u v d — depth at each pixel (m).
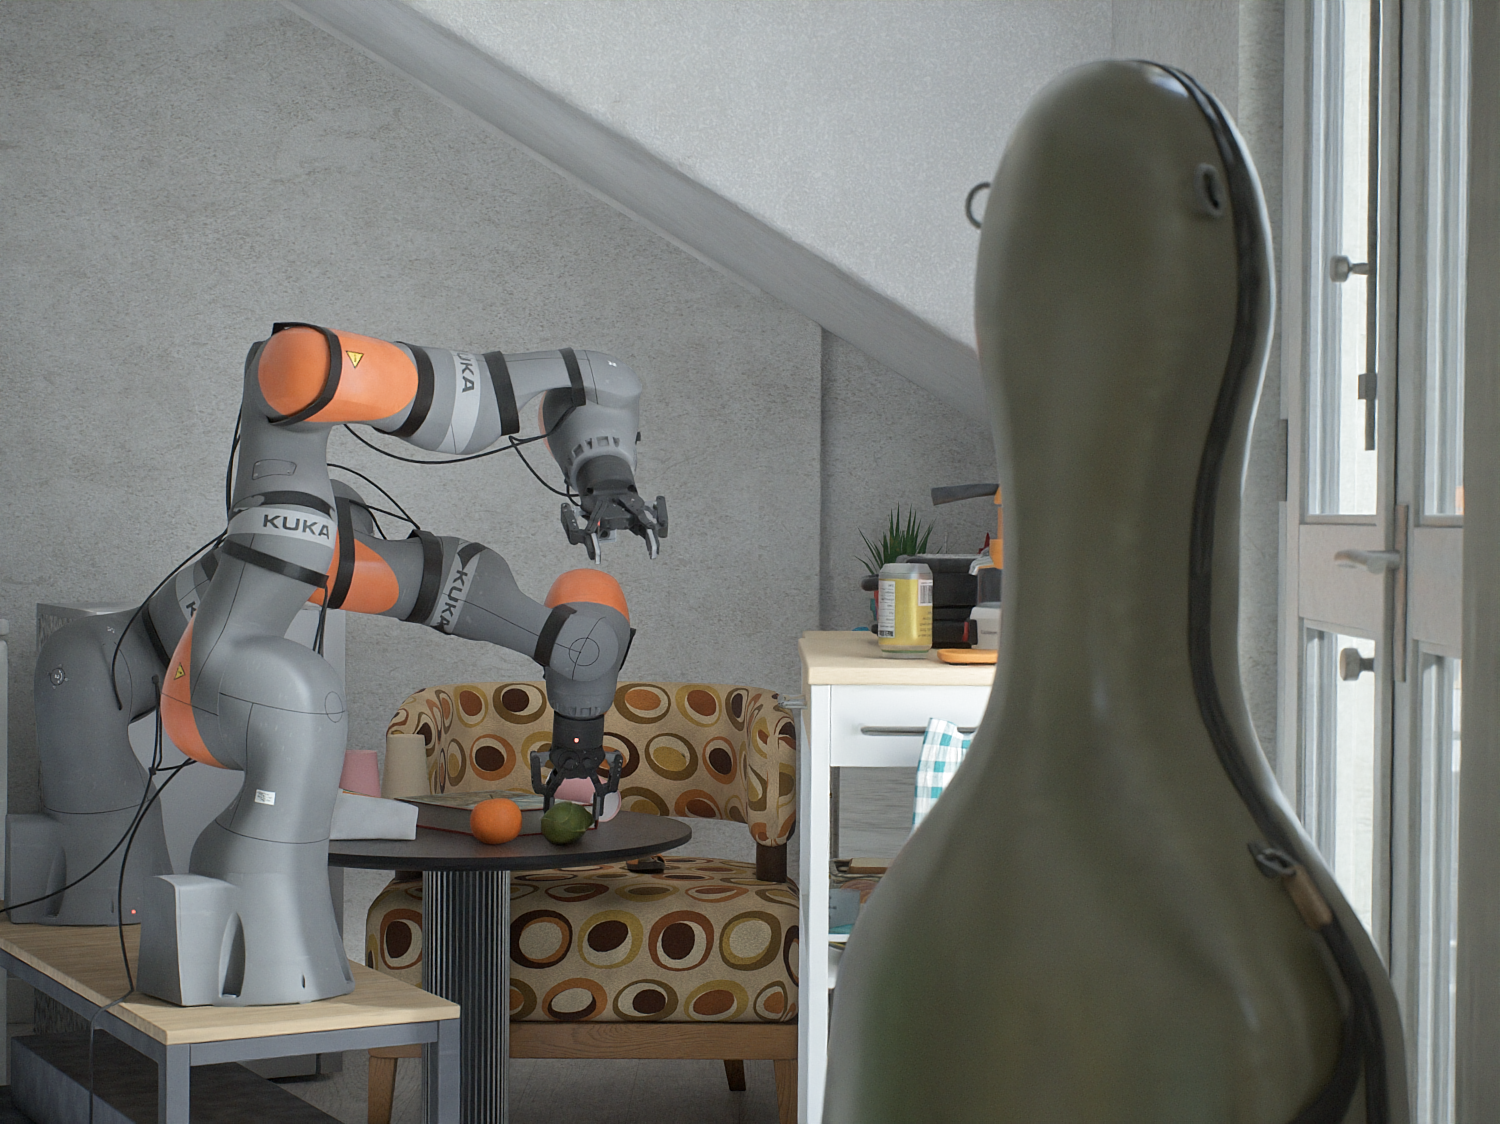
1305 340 2.863
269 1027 3.135
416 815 3.965
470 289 5.323
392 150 5.320
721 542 5.328
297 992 3.251
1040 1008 1.716
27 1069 3.868
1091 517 1.746
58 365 5.331
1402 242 2.409
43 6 5.320
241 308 5.327
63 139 5.324
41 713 3.862
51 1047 3.875
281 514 3.318
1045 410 1.759
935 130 4.056
